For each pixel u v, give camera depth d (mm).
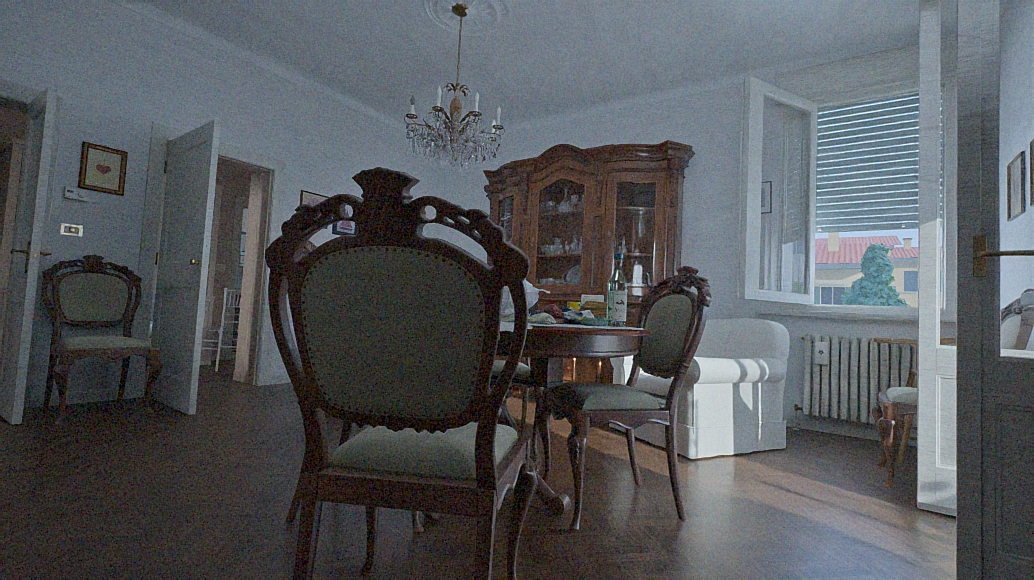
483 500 987
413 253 899
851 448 3264
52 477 2051
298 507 1763
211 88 4113
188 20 3908
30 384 3205
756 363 3032
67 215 3361
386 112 5580
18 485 1951
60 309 3196
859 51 3785
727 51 3978
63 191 3342
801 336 3880
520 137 5664
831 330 3767
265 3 3654
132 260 3671
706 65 4212
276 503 1907
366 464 1068
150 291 3759
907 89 3608
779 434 3120
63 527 1627
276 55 4425
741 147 3529
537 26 3768
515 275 902
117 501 1850
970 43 1403
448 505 999
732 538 1806
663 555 1649
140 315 3705
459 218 895
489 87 4840
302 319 966
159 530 1641
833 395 3603
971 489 1331
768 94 3624
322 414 1030
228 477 2155
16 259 3078
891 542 1843
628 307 4270
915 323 3479
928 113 2262
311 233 939
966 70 1404
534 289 2030
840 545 1795
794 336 3908
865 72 3720
